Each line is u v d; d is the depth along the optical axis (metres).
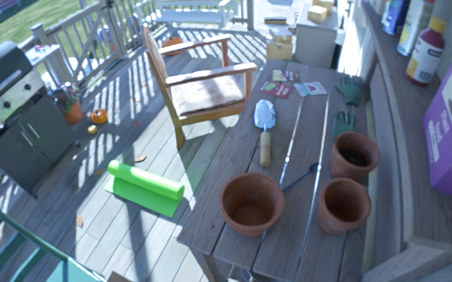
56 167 1.958
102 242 1.460
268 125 0.783
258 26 3.500
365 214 0.437
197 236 0.564
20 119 1.462
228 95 1.787
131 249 1.417
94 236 1.492
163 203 1.617
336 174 0.594
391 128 0.571
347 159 0.588
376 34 0.496
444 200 0.203
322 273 0.463
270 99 0.878
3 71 1.262
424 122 0.280
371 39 0.964
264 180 0.532
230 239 0.550
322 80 0.933
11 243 0.706
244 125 0.800
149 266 1.335
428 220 0.194
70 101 2.094
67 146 1.964
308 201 0.590
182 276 1.281
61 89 2.273
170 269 1.315
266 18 3.497
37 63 1.502
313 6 2.334
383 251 0.425
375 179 0.673
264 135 0.716
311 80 0.939
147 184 1.624
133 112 2.341
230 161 0.707
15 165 1.490
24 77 1.400
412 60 0.338
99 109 2.279
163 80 1.515
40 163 1.705
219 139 1.972
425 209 0.203
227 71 1.512
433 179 0.217
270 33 2.649
